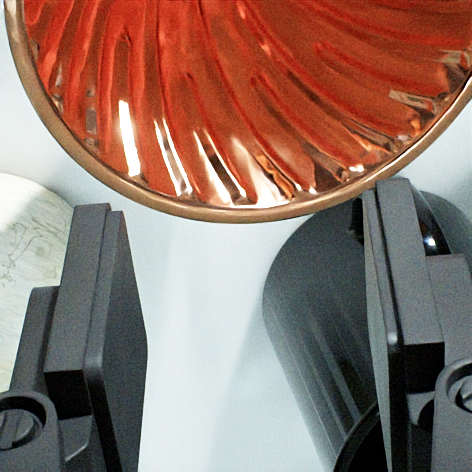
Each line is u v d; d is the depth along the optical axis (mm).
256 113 310
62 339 157
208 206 292
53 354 155
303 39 317
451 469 136
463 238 385
